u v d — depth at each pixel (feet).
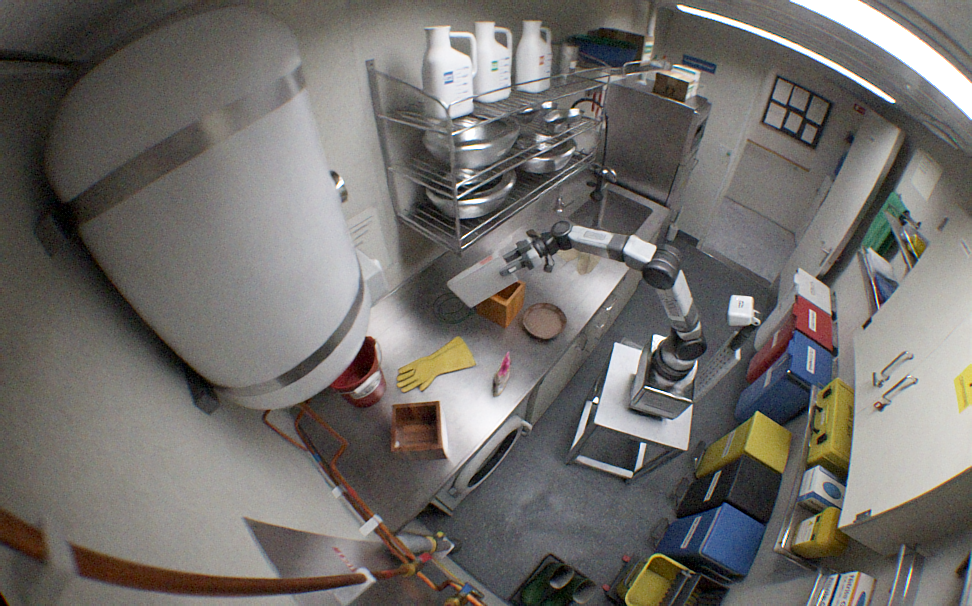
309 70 1.989
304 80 1.092
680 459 5.729
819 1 0.634
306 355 1.445
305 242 1.243
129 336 0.885
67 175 0.401
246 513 0.942
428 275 4.465
